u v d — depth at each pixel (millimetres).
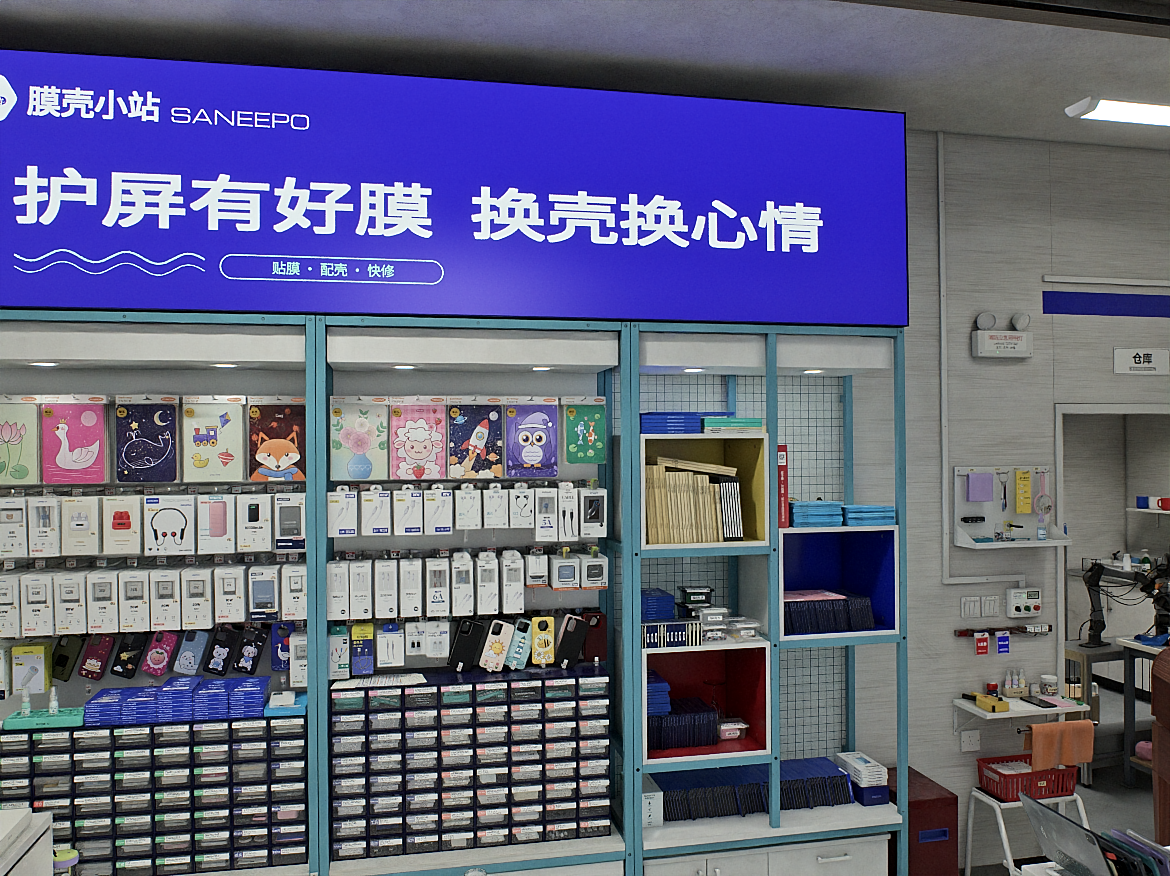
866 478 3770
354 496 3063
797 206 3235
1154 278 4075
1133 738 4927
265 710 2923
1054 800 3672
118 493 3104
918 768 3804
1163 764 3496
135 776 2821
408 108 2961
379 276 2936
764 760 3187
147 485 3144
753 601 3438
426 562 3117
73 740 2798
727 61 3141
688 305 3148
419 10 2754
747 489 3356
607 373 3489
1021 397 3926
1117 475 7420
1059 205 3977
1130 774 4921
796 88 3382
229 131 2847
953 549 3849
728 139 3185
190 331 2850
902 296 3315
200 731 2976
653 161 3129
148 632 3118
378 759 2973
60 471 2923
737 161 3191
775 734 3196
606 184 3094
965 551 3861
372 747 2997
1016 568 3910
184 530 2946
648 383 3584
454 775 3022
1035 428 3938
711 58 3115
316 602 2894
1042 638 3933
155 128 2802
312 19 2803
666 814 3259
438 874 2952
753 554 3188
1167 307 4086
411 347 2989
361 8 2737
